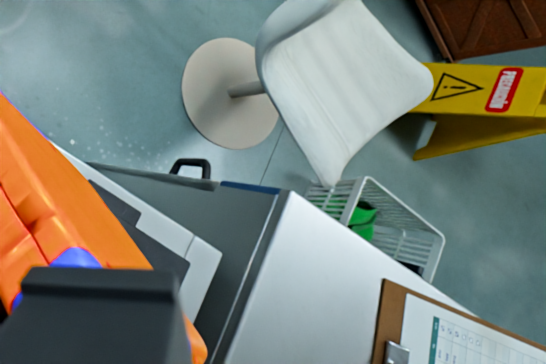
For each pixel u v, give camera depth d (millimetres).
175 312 58
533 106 1360
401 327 496
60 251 131
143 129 1599
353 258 504
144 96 1626
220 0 1786
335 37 1261
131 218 447
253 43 1778
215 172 1626
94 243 150
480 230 1835
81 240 135
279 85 1155
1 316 145
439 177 1845
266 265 480
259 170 1667
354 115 1228
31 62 1558
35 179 144
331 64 1246
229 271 519
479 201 1865
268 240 493
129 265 190
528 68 1450
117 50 1640
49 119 1530
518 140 1984
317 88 1214
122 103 1601
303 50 1229
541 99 1441
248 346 457
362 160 1778
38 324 61
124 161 1558
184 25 1725
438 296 519
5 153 153
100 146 1550
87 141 1544
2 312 146
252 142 1674
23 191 142
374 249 513
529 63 2100
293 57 1211
